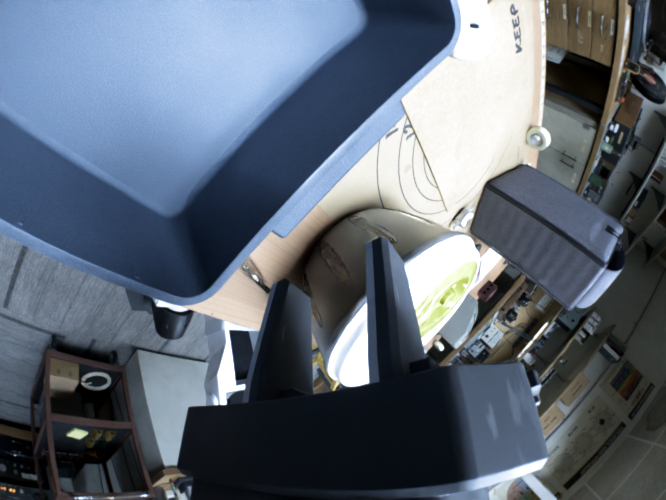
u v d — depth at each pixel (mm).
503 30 309
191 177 221
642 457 1033
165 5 132
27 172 106
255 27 176
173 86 170
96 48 122
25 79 99
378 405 53
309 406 61
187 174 218
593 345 2025
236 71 190
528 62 394
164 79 164
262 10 169
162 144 191
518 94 427
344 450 50
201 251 200
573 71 1485
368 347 77
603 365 1919
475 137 427
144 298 1003
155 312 951
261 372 93
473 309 966
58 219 115
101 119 152
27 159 110
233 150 227
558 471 1716
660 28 648
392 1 179
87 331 1080
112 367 1117
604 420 1694
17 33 75
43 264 799
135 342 1303
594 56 932
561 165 1786
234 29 169
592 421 1758
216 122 206
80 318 1024
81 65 122
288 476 52
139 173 192
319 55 217
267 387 90
